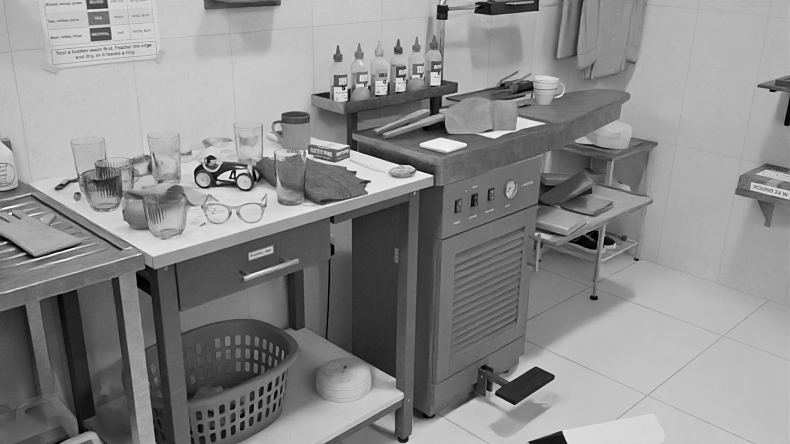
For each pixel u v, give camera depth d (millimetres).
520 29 3214
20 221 1612
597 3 3167
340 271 2837
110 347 2238
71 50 1925
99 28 1960
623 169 3777
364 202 1931
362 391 2297
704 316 3281
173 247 1584
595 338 3073
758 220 3386
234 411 2031
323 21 2463
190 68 2174
